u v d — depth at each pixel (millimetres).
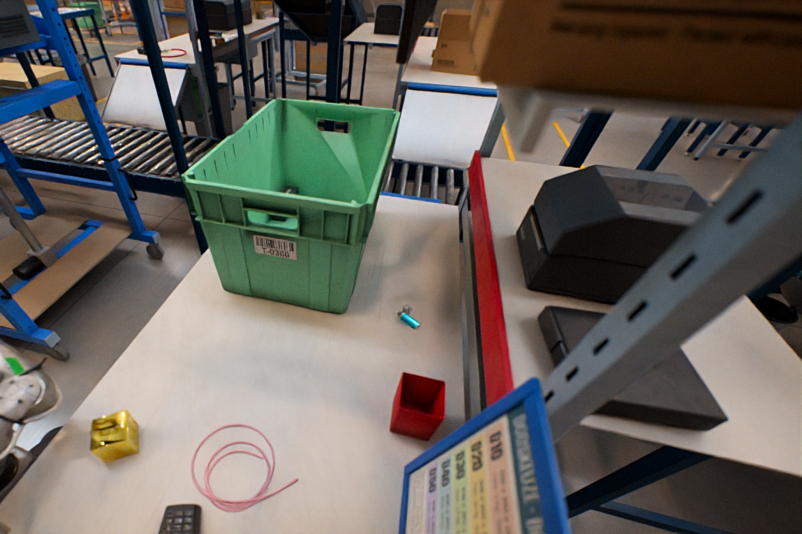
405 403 709
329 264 757
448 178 2215
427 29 4134
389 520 566
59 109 3529
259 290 893
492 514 365
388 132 1053
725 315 619
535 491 320
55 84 1633
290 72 5710
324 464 626
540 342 570
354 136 1088
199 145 2515
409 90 2466
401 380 634
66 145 2543
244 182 960
